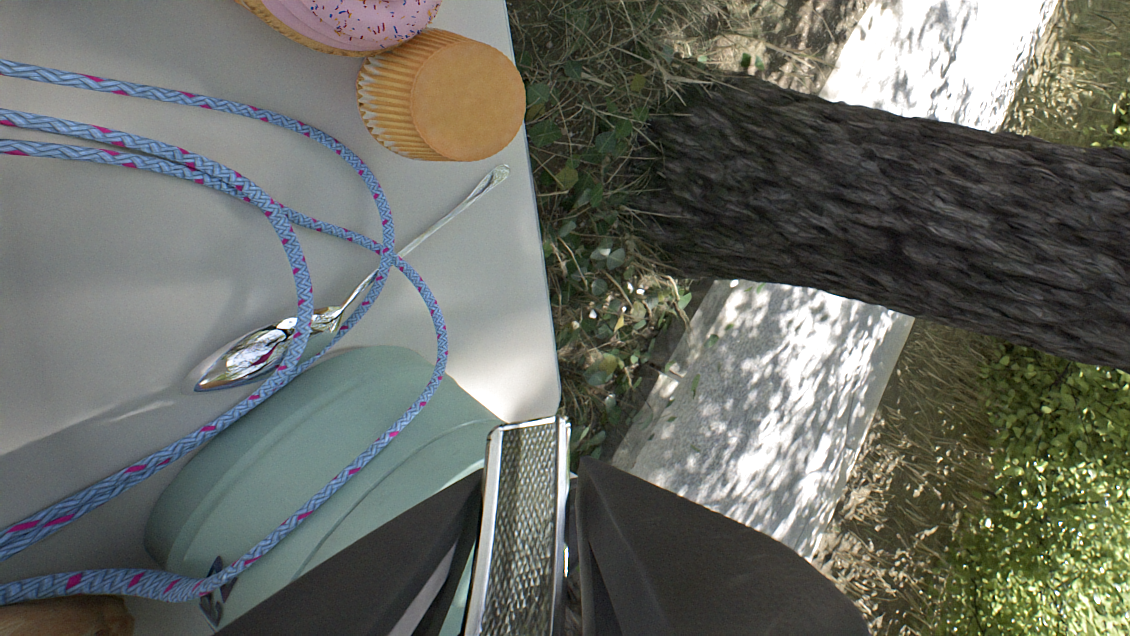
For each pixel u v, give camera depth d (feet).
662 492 0.337
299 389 0.997
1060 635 16.758
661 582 0.243
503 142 0.965
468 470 0.888
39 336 0.834
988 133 4.370
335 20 0.760
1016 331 3.885
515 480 0.352
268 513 0.891
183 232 0.862
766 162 4.293
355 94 0.948
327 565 0.278
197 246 0.876
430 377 1.062
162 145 0.809
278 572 0.854
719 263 4.837
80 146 0.782
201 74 0.823
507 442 0.361
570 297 4.546
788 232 4.250
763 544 0.272
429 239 1.121
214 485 0.936
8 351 0.828
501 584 0.328
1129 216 3.648
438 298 1.176
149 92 0.789
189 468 0.964
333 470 0.897
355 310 1.033
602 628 0.320
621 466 5.635
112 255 0.835
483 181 1.165
